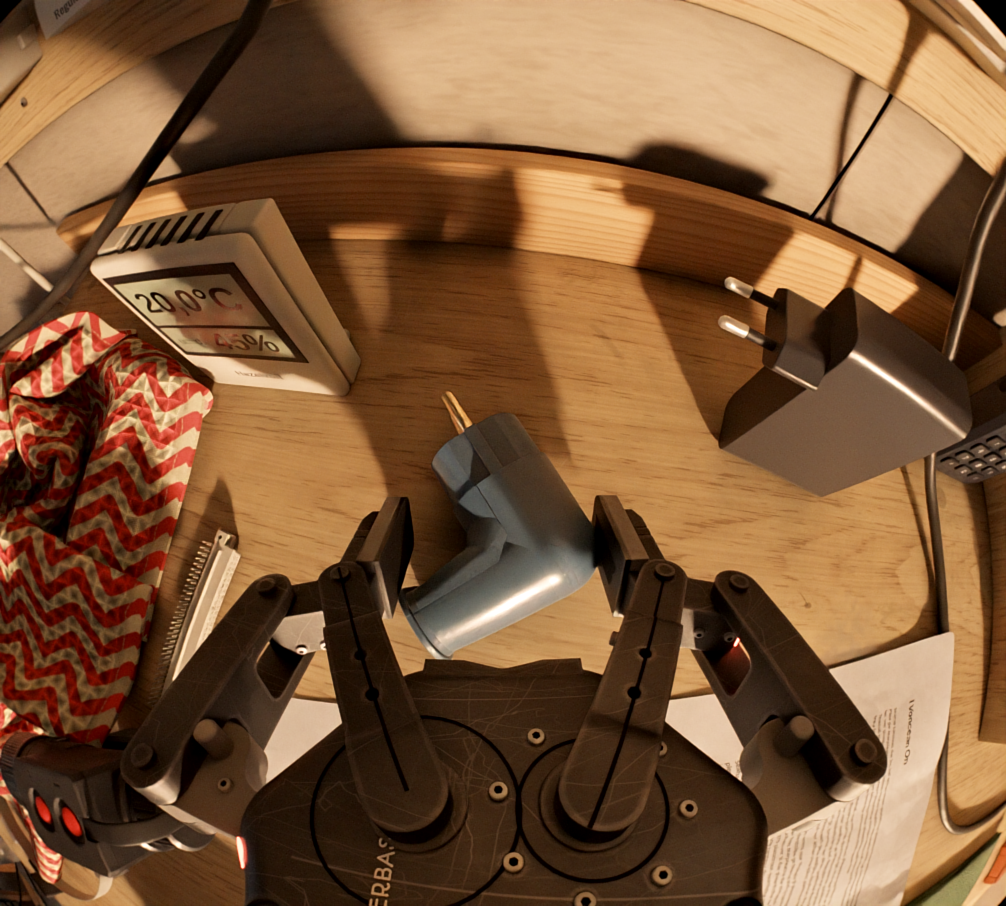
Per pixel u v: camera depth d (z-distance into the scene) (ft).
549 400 0.544
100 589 0.386
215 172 0.524
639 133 0.461
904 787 0.330
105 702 0.350
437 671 0.227
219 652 0.218
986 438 0.357
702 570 0.469
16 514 0.407
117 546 0.433
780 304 0.332
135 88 0.345
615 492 0.502
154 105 0.395
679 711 0.412
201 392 0.480
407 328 0.585
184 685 0.190
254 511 0.496
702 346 0.575
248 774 0.170
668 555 0.476
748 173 0.468
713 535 0.482
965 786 0.294
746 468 0.511
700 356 0.569
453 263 0.628
